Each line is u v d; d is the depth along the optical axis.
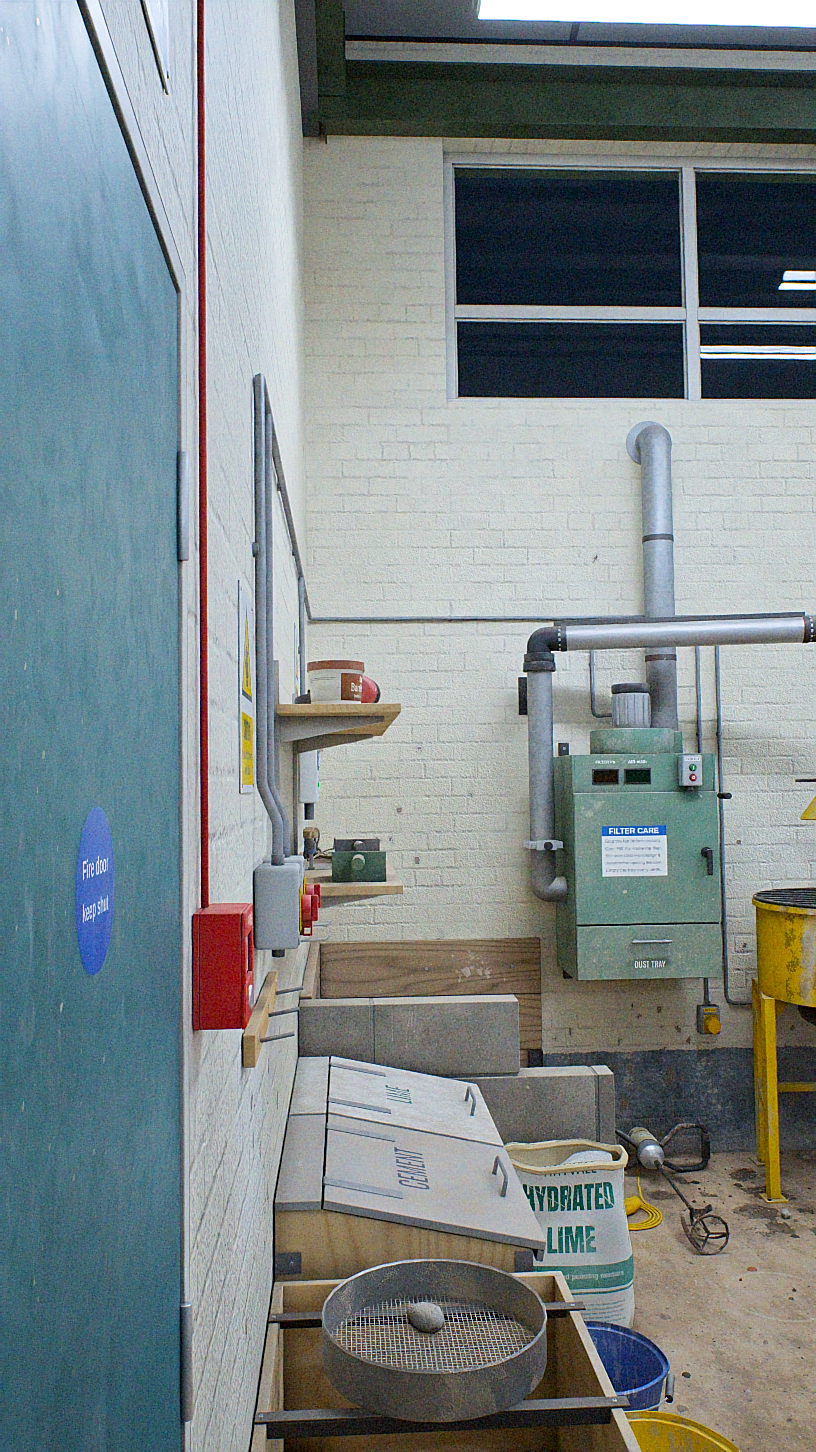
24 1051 0.495
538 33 4.689
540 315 4.659
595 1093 3.195
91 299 0.645
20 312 0.501
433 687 4.453
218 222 1.300
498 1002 3.190
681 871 4.045
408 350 4.517
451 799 4.435
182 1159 0.953
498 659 4.474
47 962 0.534
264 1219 1.844
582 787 4.061
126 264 0.753
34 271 0.525
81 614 0.612
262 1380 1.676
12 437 0.487
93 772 0.637
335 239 4.523
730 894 4.478
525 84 4.587
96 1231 0.632
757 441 4.578
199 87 1.088
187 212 1.032
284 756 2.623
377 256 4.529
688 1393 2.694
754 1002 4.322
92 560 0.640
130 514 0.757
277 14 2.667
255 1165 1.676
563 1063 4.407
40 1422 0.514
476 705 4.459
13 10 0.495
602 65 4.507
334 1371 1.644
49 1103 0.535
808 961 3.807
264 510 1.753
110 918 0.676
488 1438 1.998
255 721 1.768
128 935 0.734
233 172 1.494
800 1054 4.461
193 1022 1.003
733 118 4.630
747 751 4.511
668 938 4.030
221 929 1.009
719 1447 2.089
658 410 4.562
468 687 4.461
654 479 4.389
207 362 1.176
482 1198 2.223
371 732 2.942
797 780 4.044
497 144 4.625
